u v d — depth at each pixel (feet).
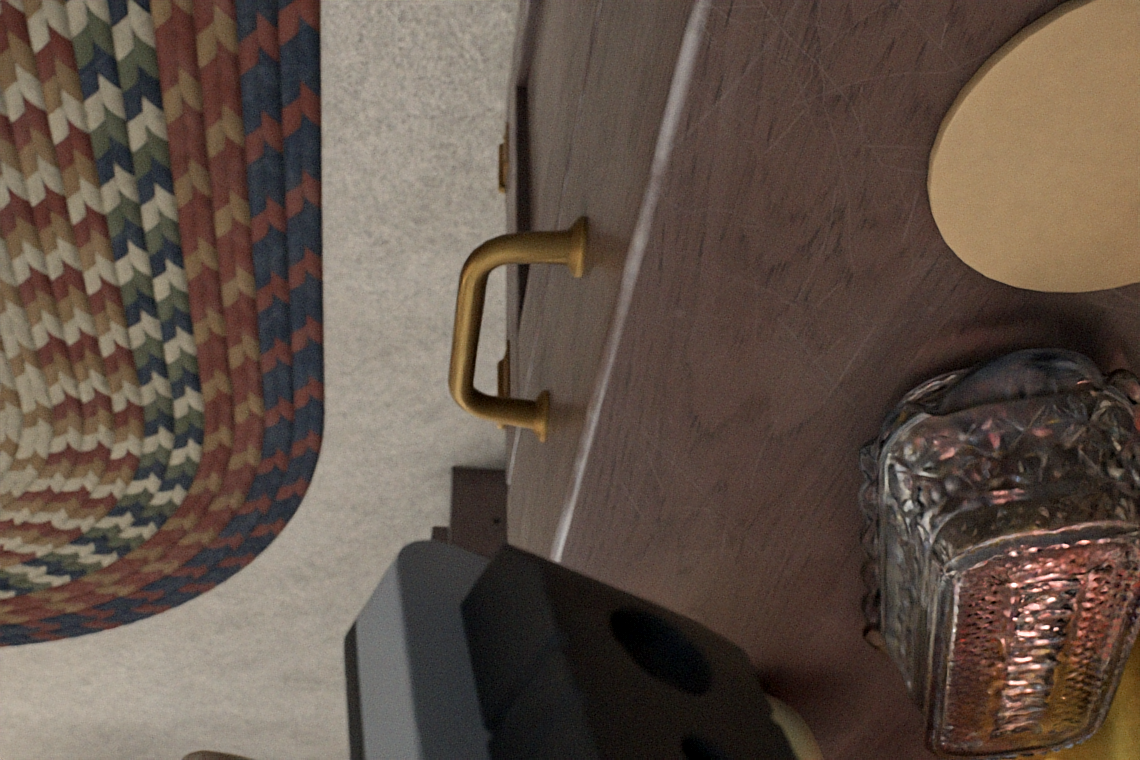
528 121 2.442
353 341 3.791
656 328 1.065
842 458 1.229
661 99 0.901
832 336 1.081
